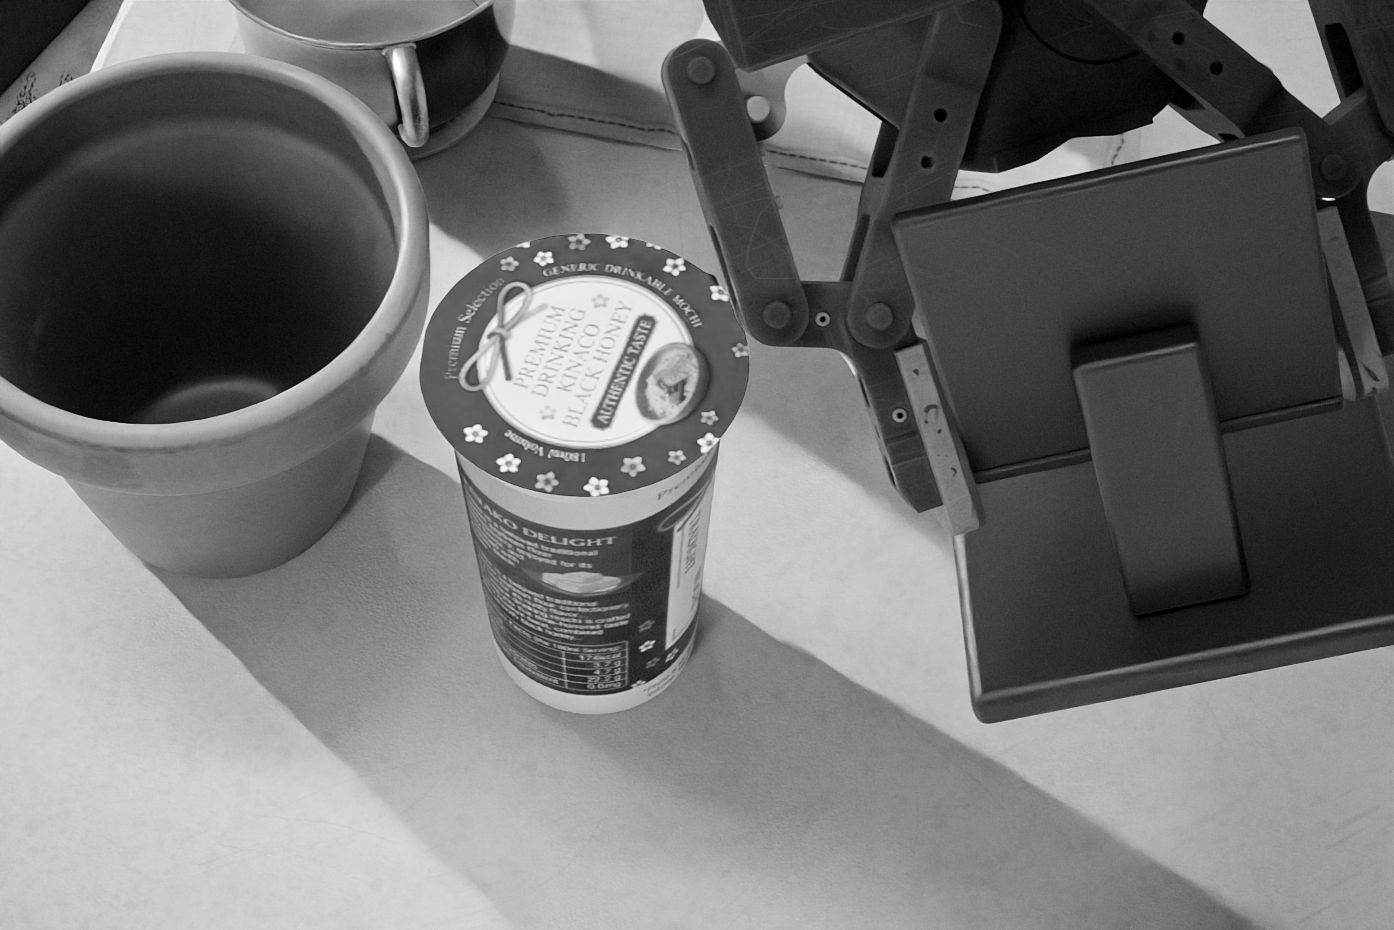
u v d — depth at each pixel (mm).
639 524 652
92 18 1545
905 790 714
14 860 702
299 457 671
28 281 715
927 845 706
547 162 824
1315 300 543
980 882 701
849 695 729
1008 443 572
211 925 693
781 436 773
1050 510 614
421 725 724
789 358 787
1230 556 574
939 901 698
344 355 663
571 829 708
